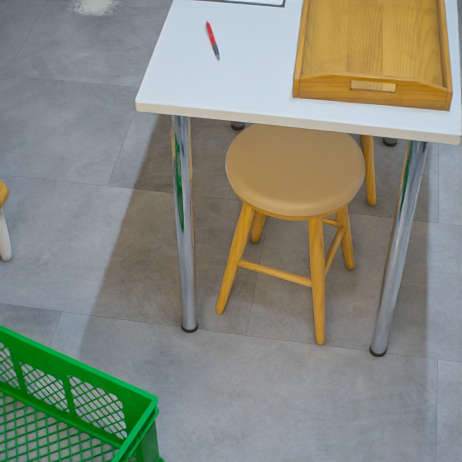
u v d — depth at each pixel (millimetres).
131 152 2733
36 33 3169
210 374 2187
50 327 2281
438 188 2632
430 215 2556
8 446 2046
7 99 2911
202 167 2688
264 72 1772
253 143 2076
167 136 2784
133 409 1902
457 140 1657
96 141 2768
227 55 1810
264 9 1926
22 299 2342
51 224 2527
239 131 2801
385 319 2120
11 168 2685
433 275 2404
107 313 2313
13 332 1950
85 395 2143
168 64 1789
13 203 2584
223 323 2293
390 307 2089
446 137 1656
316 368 2199
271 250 2463
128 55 3074
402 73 1758
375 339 2184
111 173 2670
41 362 1960
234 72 1771
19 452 2036
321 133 2101
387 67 1771
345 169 2019
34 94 2928
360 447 2050
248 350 2236
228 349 2238
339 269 2417
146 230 2512
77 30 3179
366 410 2118
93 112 2864
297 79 1685
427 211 2567
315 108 1696
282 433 2076
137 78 2985
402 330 2279
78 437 2059
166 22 1891
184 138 1827
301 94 1708
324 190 1974
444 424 2091
